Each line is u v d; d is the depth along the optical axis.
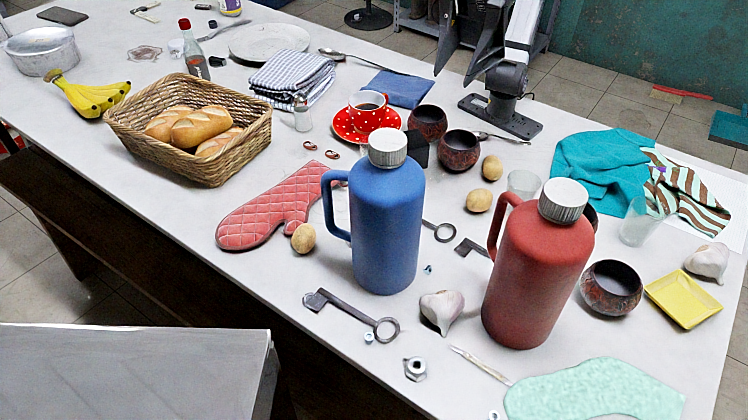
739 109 2.480
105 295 1.653
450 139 1.008
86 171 0.974
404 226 0.656
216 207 0.906
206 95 1.074
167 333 0.534
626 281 0.766
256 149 0.995
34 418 0.469
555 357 0.699
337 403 0.961
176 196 0.926
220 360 0.512
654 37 2.515
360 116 1.008
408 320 0.740
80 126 1.080
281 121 1.100
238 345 0.525
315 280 0.791
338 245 0.844
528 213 0.578
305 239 0.799
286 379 0.994
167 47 1.318
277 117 1.111
